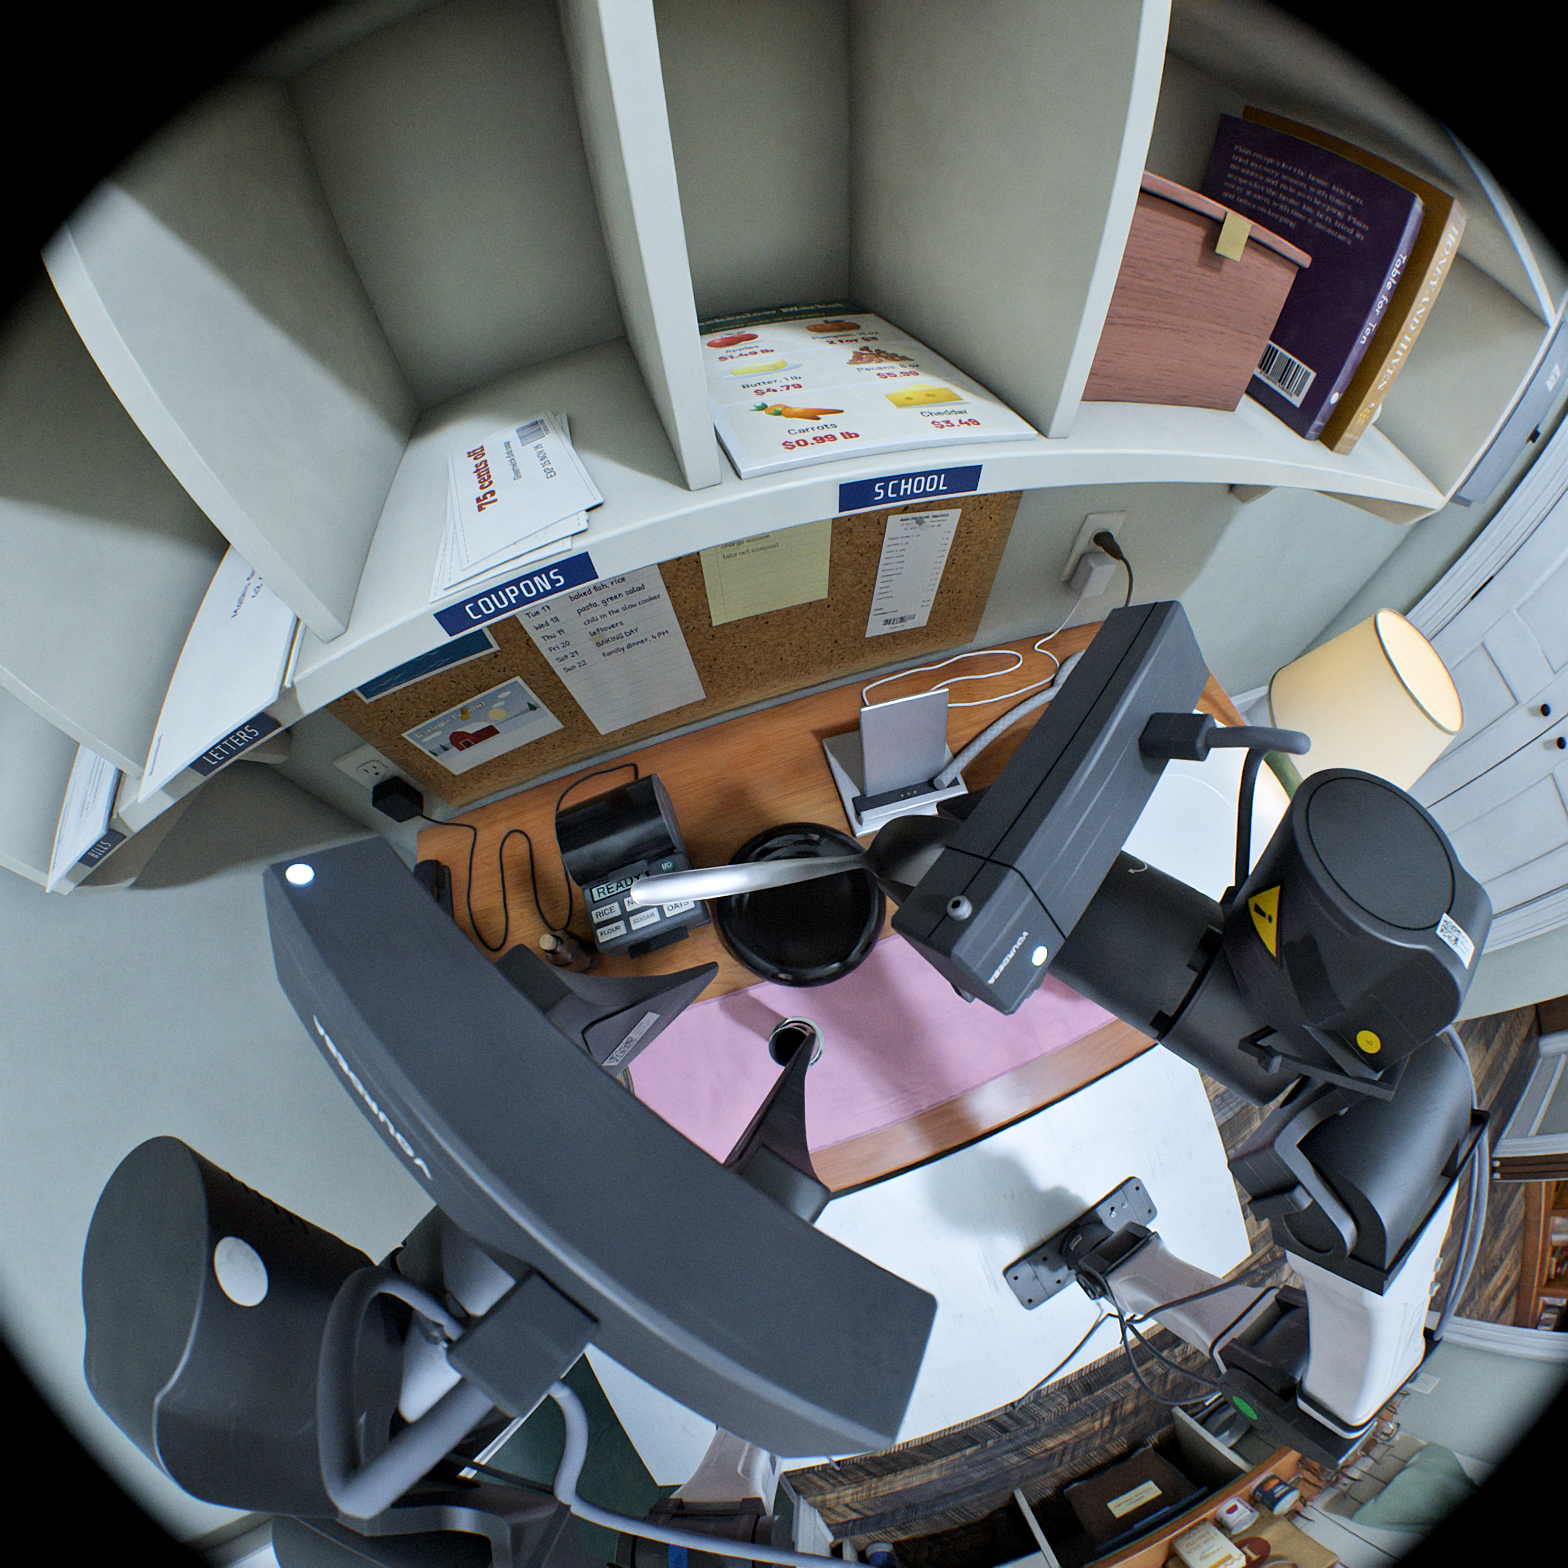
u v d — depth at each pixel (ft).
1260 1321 0.577
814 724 2.251
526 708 1.686
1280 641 3.538
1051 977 1.820
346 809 1.799
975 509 1.528
